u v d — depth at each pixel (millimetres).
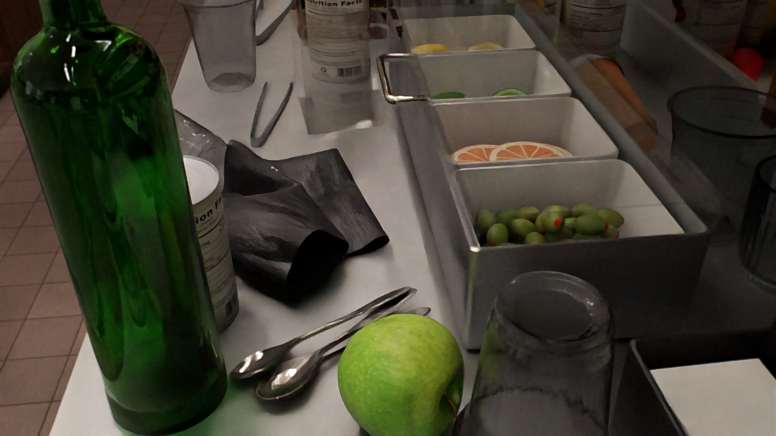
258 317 536
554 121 682
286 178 643
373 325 426
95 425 454
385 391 395
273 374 480
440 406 414
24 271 2062
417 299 552
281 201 587
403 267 585
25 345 1808
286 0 1197
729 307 540
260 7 1138
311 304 548
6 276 2044
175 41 3642
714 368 397
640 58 935
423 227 633
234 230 568
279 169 704
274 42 1030
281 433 446
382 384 396
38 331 1850
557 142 694
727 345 414
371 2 1007
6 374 1726
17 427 1592
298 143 769
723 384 388
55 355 1777
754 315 533
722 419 368
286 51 999
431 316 535
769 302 545
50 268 2072
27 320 1886
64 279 2029
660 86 883
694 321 528
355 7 857
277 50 1003
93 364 498
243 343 513
